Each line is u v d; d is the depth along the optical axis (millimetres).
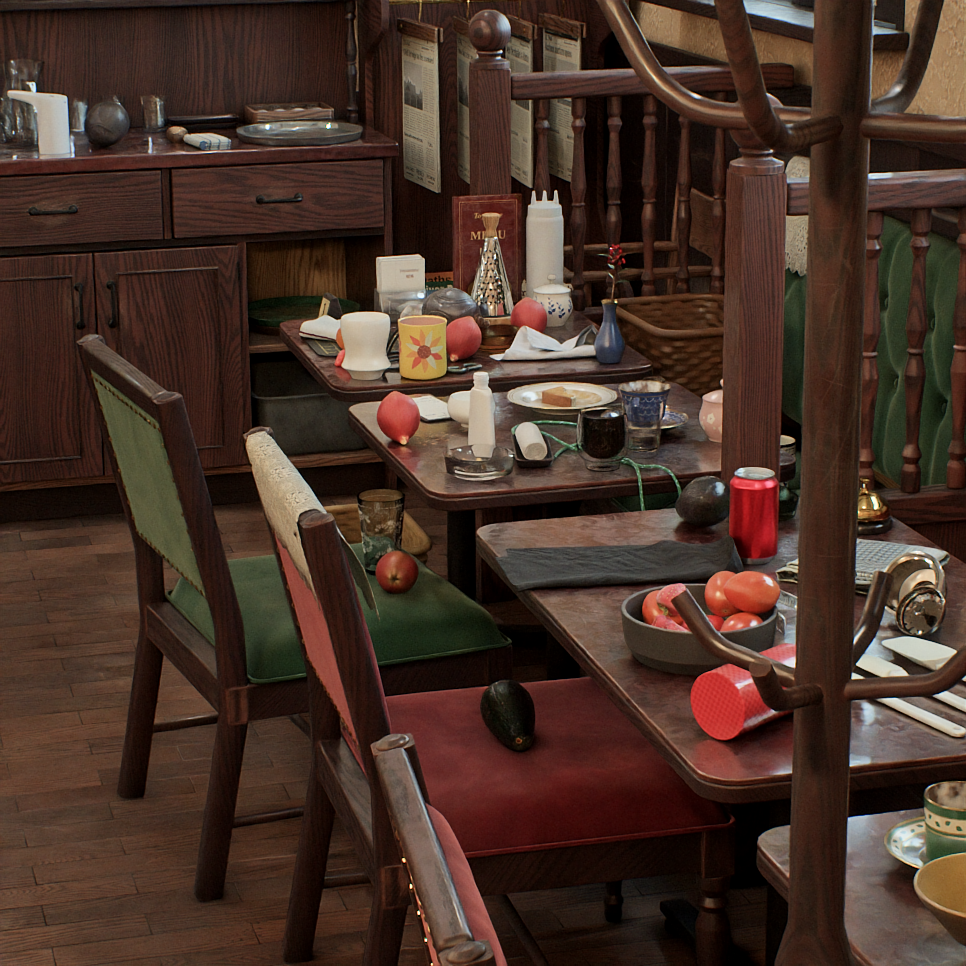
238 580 4095
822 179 1455
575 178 5092
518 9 6274
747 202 3610
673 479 3835
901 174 3699
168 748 4485
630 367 4534
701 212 5456
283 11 6125
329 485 6059
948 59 4502
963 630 3118
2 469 5768
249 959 3676
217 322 5811
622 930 3758
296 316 6089
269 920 3802
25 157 5628
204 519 3711
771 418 3710
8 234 5632
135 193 5684
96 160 5637
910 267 4446
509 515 5221
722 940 3315
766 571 3357
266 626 3880
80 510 5911
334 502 6012
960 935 2210
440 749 3367
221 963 3664
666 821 3254
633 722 2888
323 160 5777
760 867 2492
